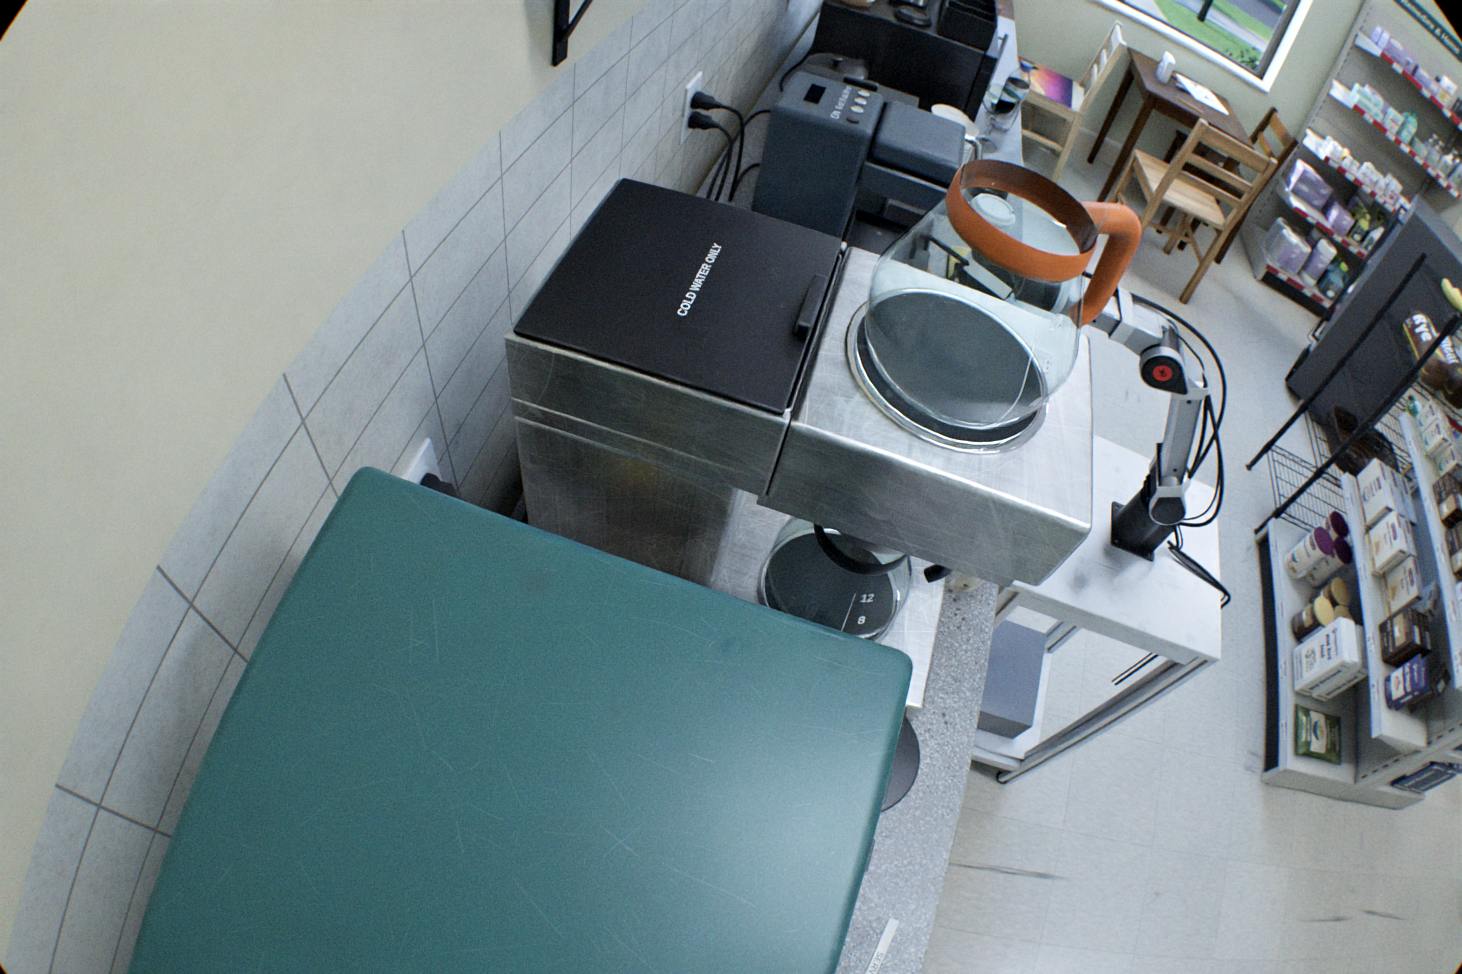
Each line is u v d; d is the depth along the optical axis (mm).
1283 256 3134
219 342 361
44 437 242
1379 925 1556
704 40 1078
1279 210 3279
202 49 249
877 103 1115
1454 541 1352
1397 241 2023
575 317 534
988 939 1558
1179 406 925
